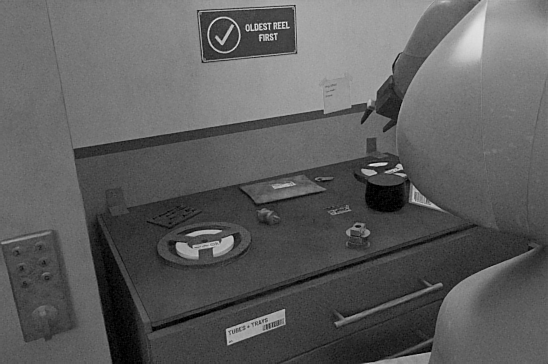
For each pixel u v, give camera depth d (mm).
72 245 682
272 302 831
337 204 1143
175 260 900
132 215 1134
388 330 982
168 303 793
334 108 1406
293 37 1290
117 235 1038
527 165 349
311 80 1350
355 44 1386
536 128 343
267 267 887
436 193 418
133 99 1146
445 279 1023
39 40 601
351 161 1437
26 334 673
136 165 1188
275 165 1366
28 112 616
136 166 1189
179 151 1229
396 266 946
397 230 1004
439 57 429
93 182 1152
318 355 911
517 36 381
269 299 829
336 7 1328
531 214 367
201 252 925
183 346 772
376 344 976
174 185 1245
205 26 1177
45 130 630
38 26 597
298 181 1249
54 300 678
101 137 1135
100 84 1104
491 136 362
